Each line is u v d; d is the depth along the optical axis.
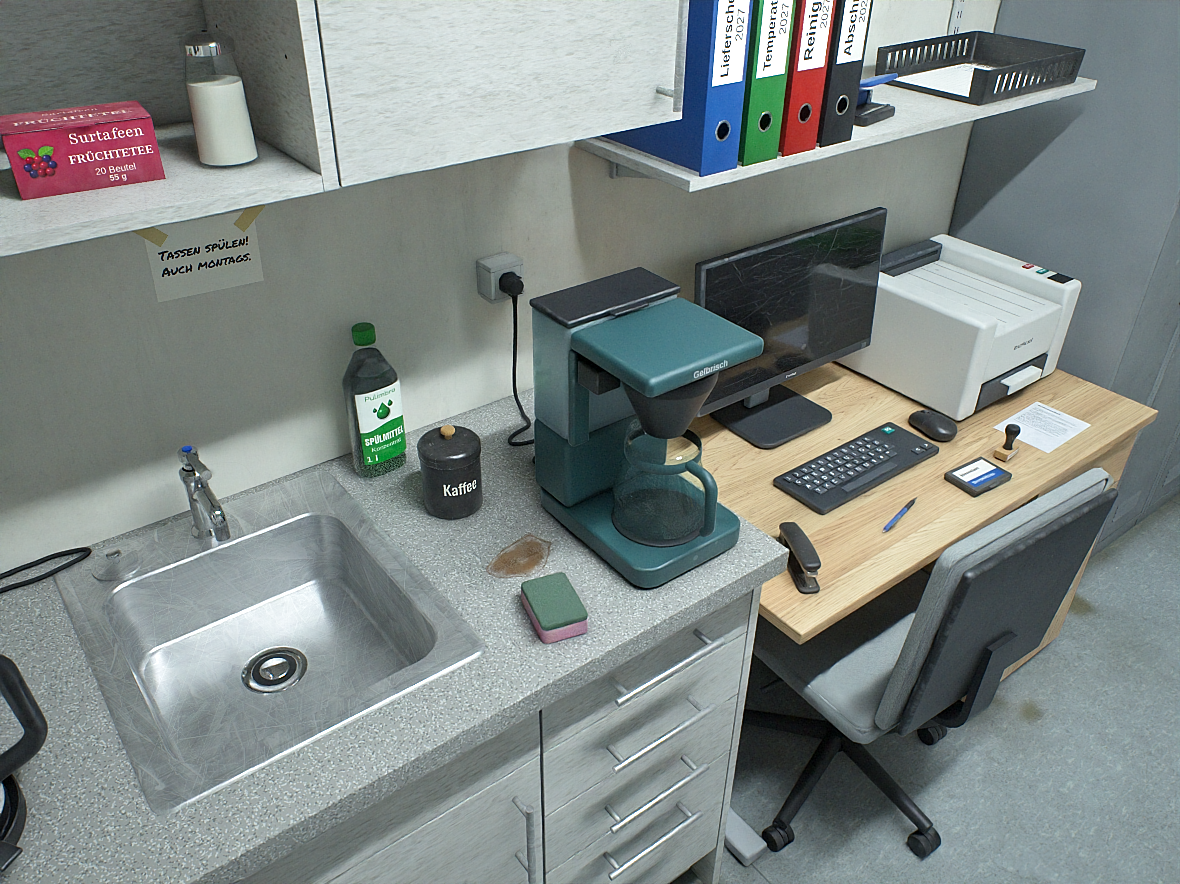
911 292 2.029
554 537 1.415
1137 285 2.101
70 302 1.227
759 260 1.760
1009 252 2.319
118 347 1.290
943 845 2.003
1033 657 2.460
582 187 1.654
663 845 1.678
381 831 1.168
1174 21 1.879
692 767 1.549
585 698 1.313
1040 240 2.246
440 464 1.388
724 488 1.830
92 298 1.242
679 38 1.166
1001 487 1.843
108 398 1.313
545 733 1.292
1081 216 2.150
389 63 0.999
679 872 1.773
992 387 2.045
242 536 1.406
